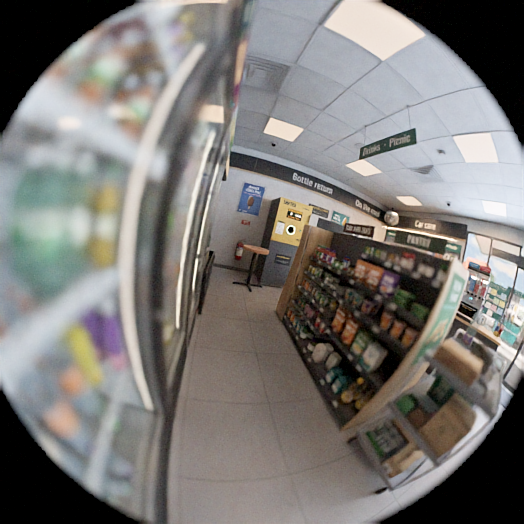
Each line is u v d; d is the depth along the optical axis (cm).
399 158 188.7
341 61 71.3
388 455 38.9
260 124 238.4
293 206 330.1
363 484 27.8
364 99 110.8
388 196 365.7
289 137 262.9
